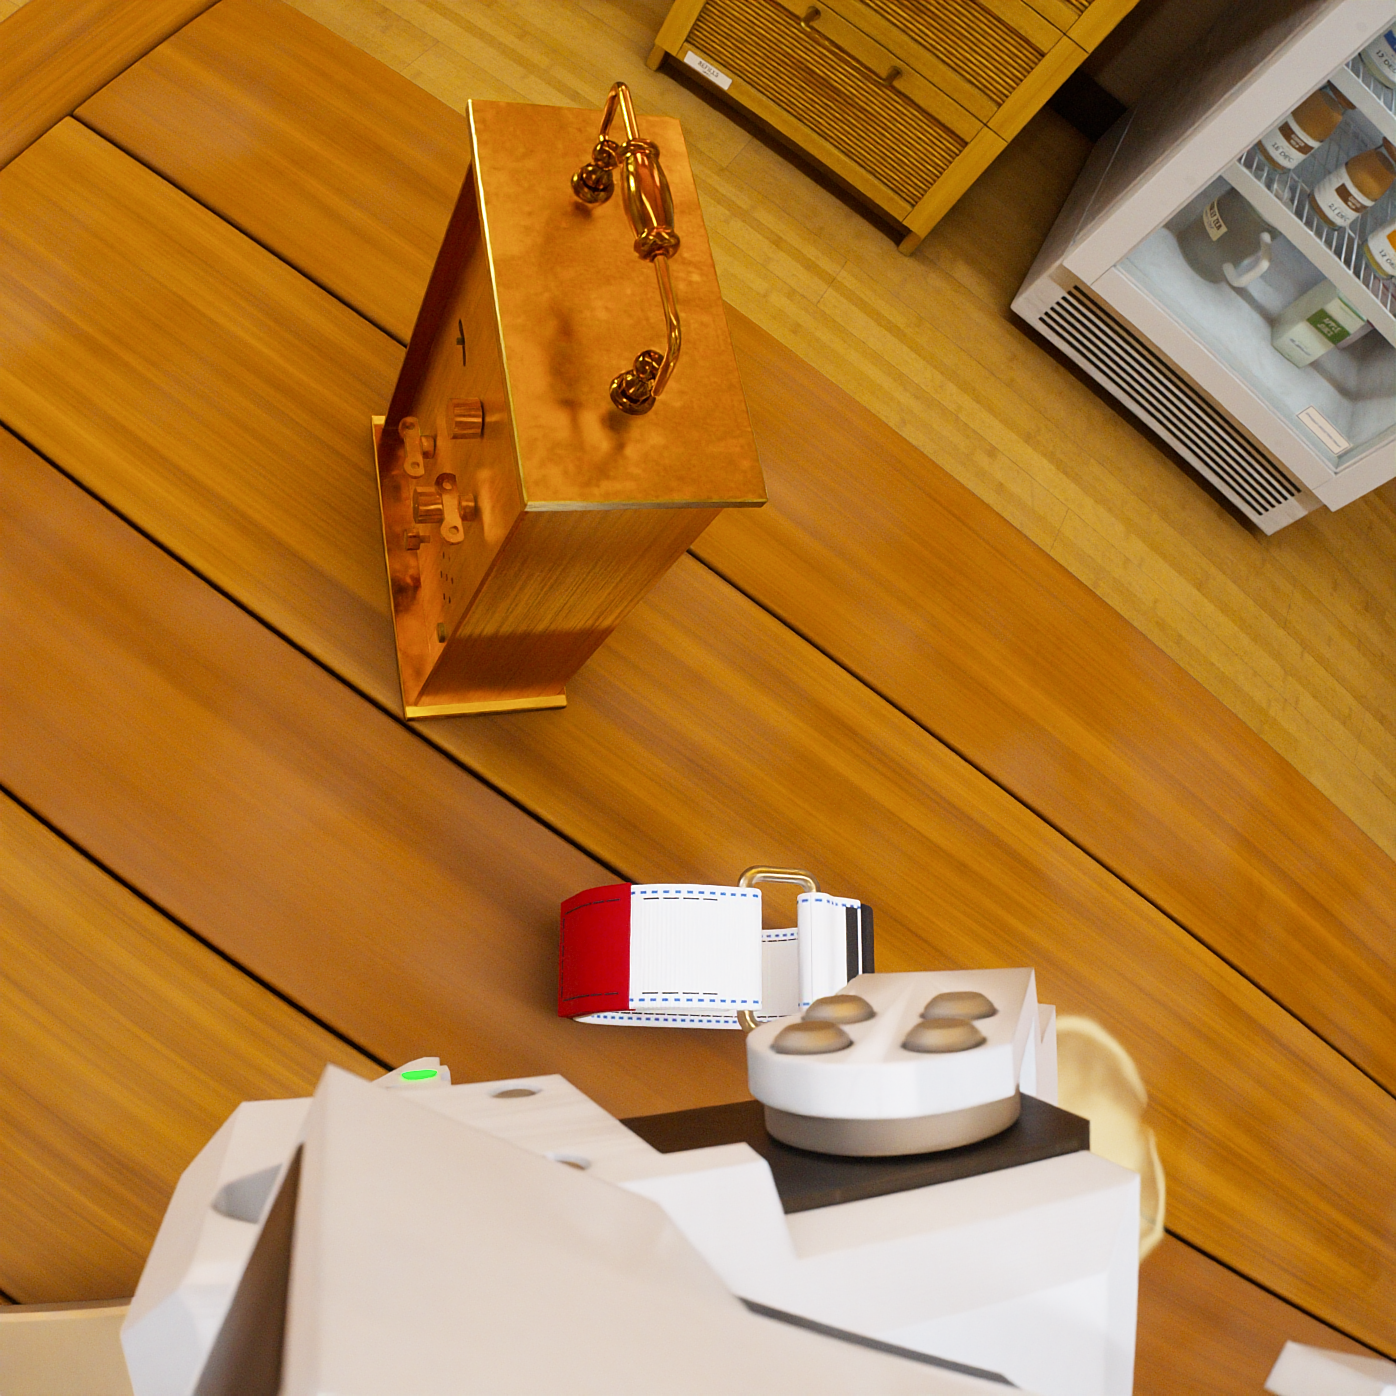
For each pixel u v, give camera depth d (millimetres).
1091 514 1428
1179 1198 339
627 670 323
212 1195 70
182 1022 256
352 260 329
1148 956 360
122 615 278
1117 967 354
